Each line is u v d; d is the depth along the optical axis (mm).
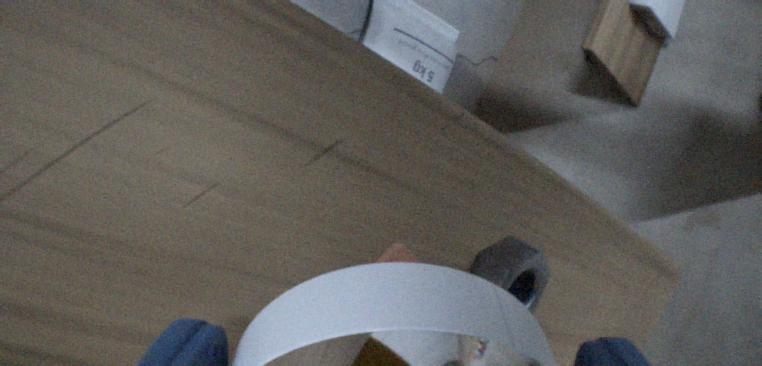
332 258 160
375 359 81
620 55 962
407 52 1105
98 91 106
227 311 144
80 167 109
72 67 101
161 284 130
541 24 1333
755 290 788
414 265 106
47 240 109
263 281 148
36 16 92
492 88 1391
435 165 171
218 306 142
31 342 112
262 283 148
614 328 314
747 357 760
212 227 134
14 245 104
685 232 927
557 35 1288
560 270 242
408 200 170
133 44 107
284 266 151
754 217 828
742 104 896
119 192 116
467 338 87
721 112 928
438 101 163
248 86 127
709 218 897
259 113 131
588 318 282
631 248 286
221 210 134
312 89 137
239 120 128
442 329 88
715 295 845
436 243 184
